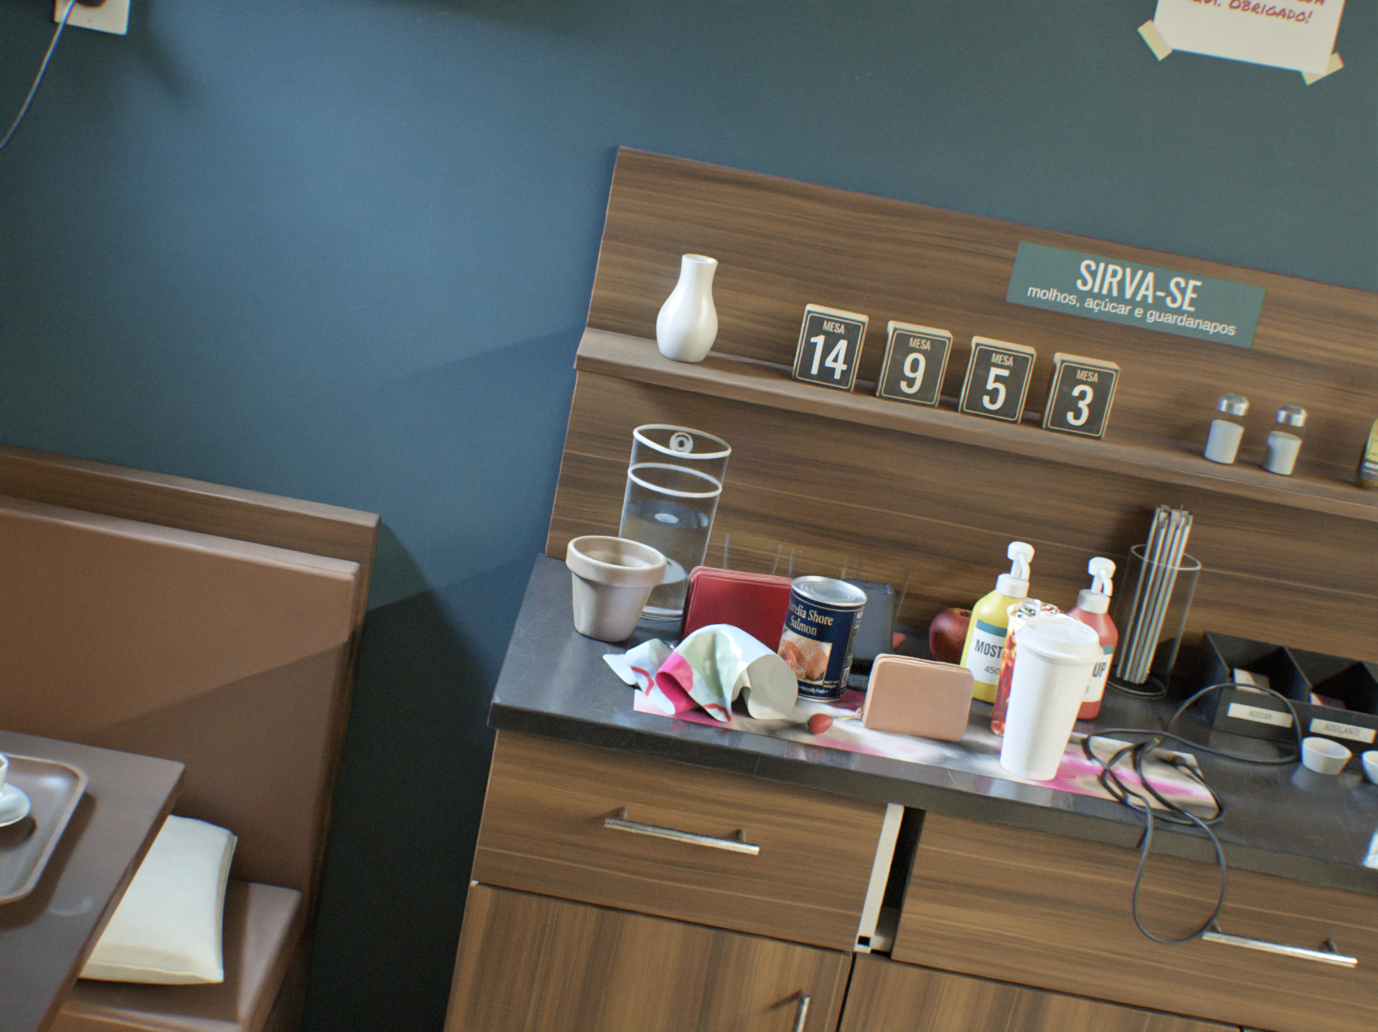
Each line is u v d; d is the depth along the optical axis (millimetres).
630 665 2469
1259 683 2779
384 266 2780
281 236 2774
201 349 2819
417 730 2955
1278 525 2810
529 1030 2512
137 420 2849
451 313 2794
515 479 2852
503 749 2416
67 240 2786
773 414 2794
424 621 2911
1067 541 2826
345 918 3038
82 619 2811
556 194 2746
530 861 2452
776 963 2476
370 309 2796
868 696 2488
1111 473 2799
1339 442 2776
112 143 2749
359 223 2766
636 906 2463
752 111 2708
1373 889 2396
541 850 2448
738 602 2648
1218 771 2579
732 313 2760
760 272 2744
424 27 2695
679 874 2450
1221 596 2839
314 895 2972
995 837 2423
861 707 2498
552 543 2853
